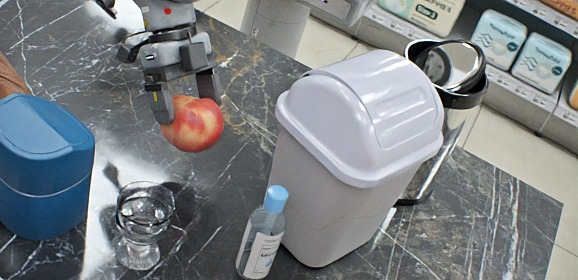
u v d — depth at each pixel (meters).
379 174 0.871
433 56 1.096
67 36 1.276
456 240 1.140
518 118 2.910
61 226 0.931
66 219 0.930
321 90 0.873
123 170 1.066
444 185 1.237
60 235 0.944
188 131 0.995
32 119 0.871
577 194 2.675
